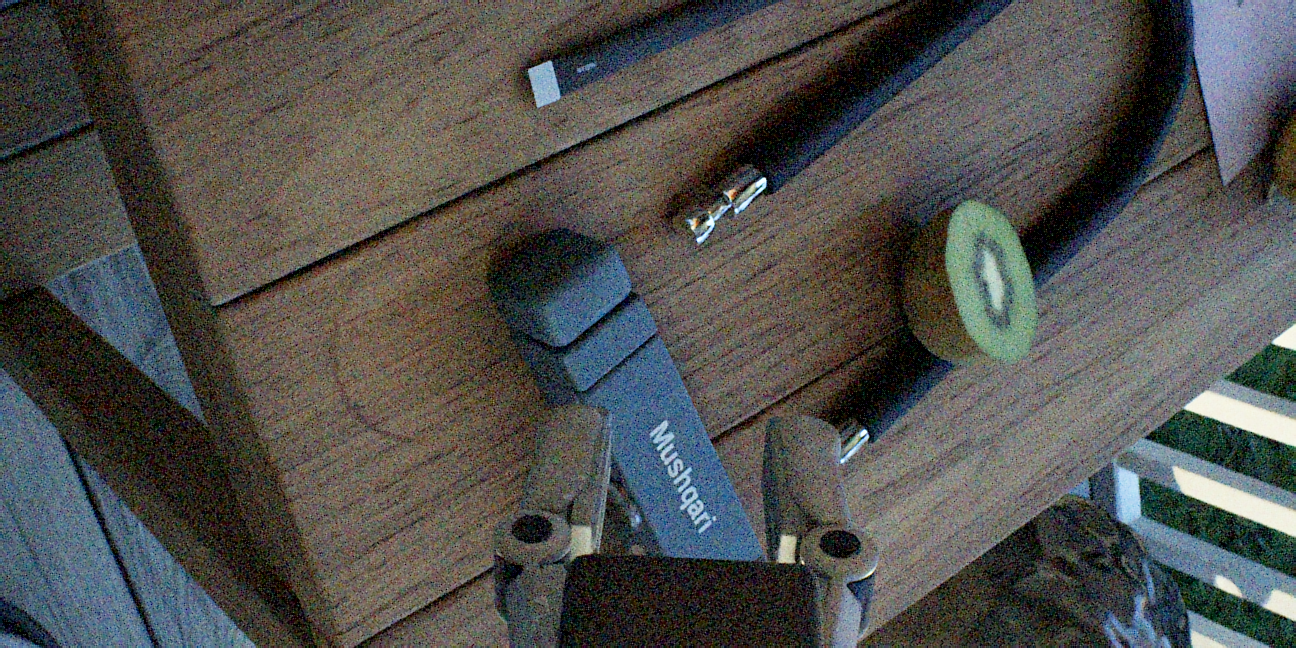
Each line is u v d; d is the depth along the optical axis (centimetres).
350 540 45.5
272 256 42.0
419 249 44.6
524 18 44.8
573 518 25.5
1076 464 65.8
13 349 87.9
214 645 138.7
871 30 52.9
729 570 19.2
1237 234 69.1
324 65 41.5
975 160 57.5
